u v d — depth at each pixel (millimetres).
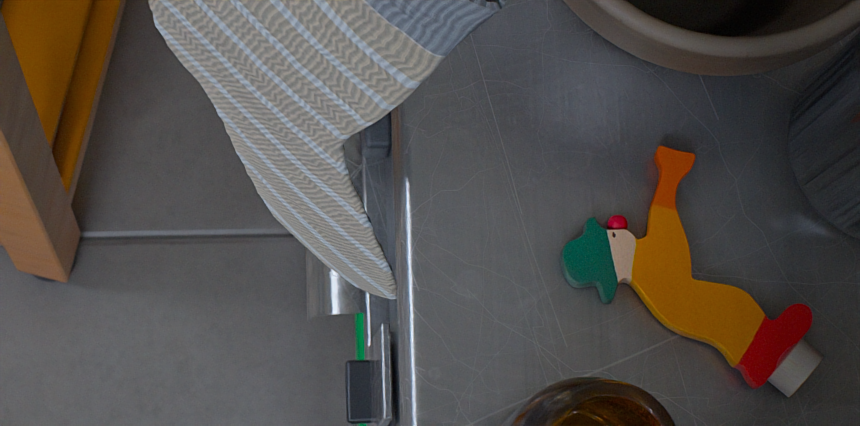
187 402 1542
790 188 701
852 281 696
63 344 1549
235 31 641
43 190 1288
